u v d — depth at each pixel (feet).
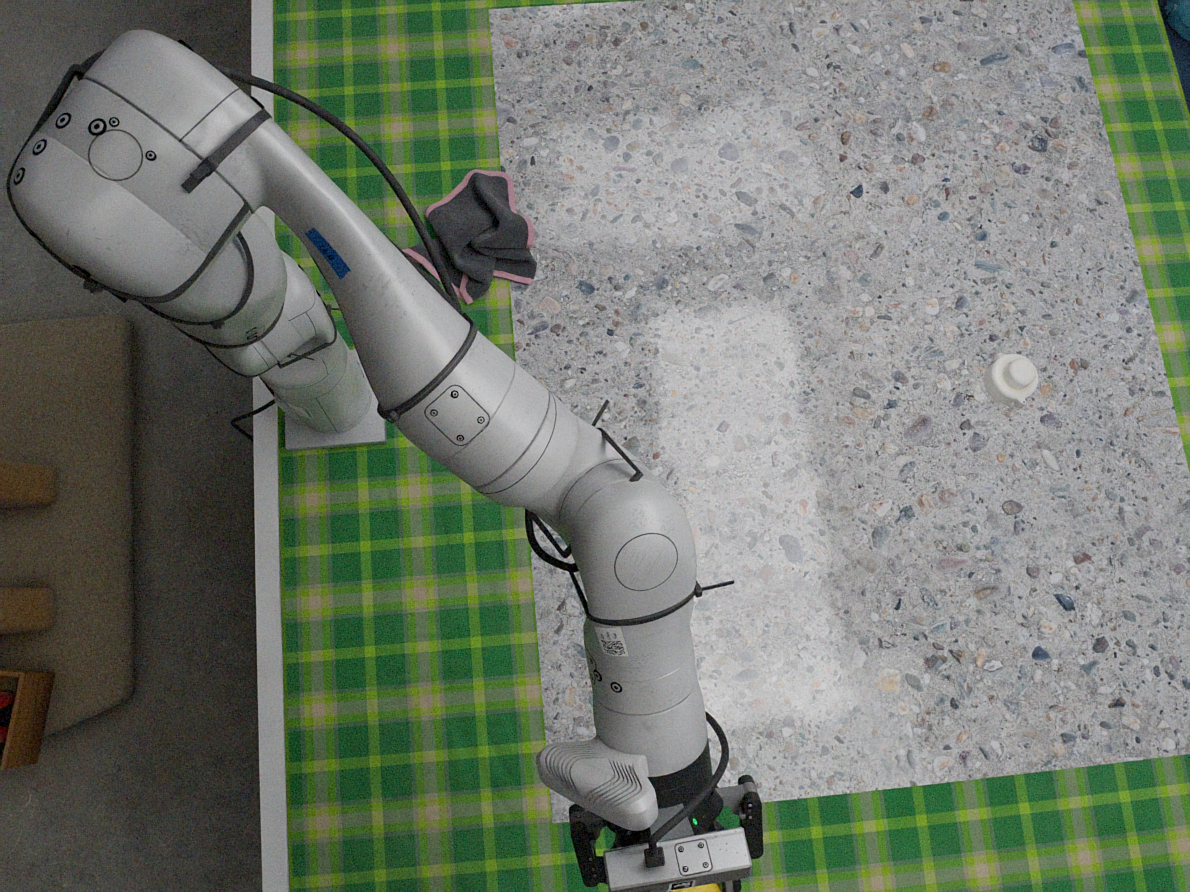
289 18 4.086
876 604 3.575
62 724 5.870
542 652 3.502
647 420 3.714
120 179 1.248
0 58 7.101
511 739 3.431
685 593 1.782
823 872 3.356
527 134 3.983
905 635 3.552
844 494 3.669
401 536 3.588
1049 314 3.865
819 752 3.447
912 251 3.911
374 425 3.638
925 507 3.666
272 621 3.512
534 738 3.435
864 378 3.779
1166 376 3.818
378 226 3.873
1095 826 3.414
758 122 4.027
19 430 6.282
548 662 3.494
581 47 4.087
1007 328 3.845
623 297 3.828
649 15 4.134
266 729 3.424
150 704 6.064
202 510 6.359
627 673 1.855
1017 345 3.830
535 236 3.878
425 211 3.893
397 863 3.324
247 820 5.922
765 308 3.834
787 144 4.007
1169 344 3.854
